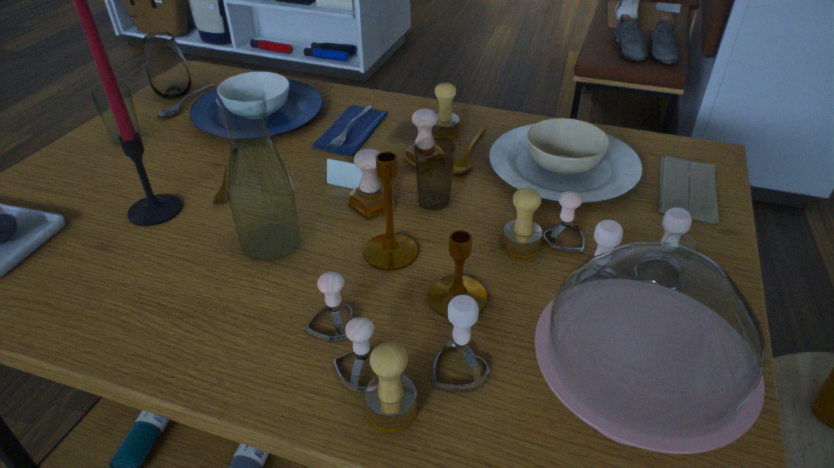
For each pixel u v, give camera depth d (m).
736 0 1.927
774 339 1.769
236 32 3.272
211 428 0.702
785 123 2.094
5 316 0.819
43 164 1.118
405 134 1.201
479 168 1.102
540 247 0.911
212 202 1.022
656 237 0.941
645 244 0.928
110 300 0.840
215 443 1.264
